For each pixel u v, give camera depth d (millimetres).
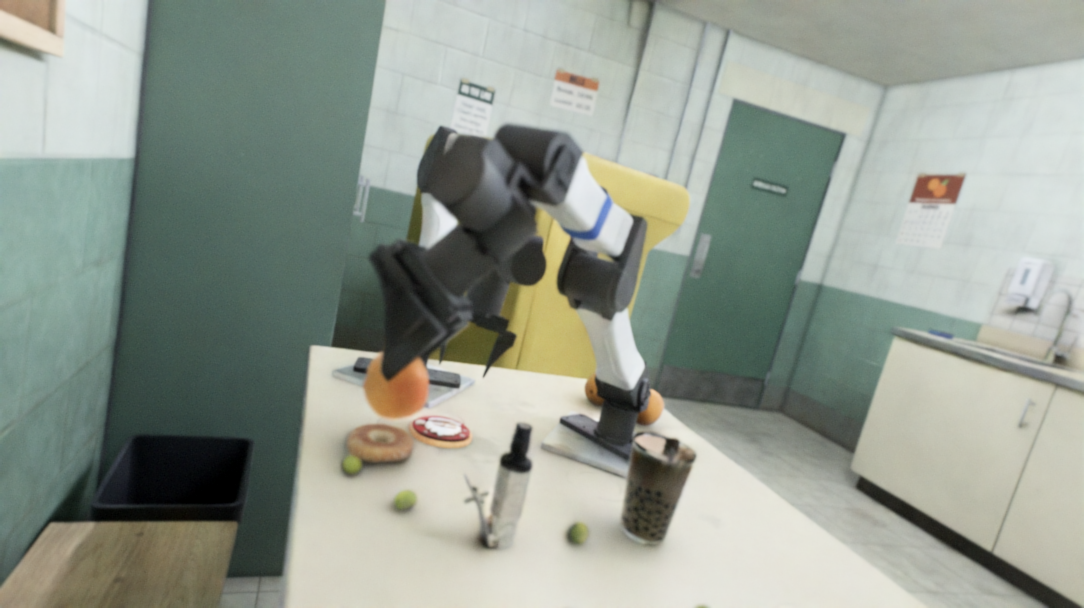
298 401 1570
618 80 3671
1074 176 3192
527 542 704
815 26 3476
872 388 4011
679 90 3809
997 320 3398
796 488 3196
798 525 928
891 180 4122
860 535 2815
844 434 4152
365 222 3406
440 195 507
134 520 1146
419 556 633
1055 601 2569
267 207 1440
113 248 1294
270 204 1440
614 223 742
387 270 558
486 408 1105
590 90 3629
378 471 788
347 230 1507
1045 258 3244
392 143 3353
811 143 4205
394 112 3319
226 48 1344
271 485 1601
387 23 3209
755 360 4508
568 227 709
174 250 1403
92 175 1120
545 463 928
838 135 4257
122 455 1303
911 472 3078
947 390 2975
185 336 1453
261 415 1550
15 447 998
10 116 819
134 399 1452
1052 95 3346
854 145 4315
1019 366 2697
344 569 589
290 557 591
